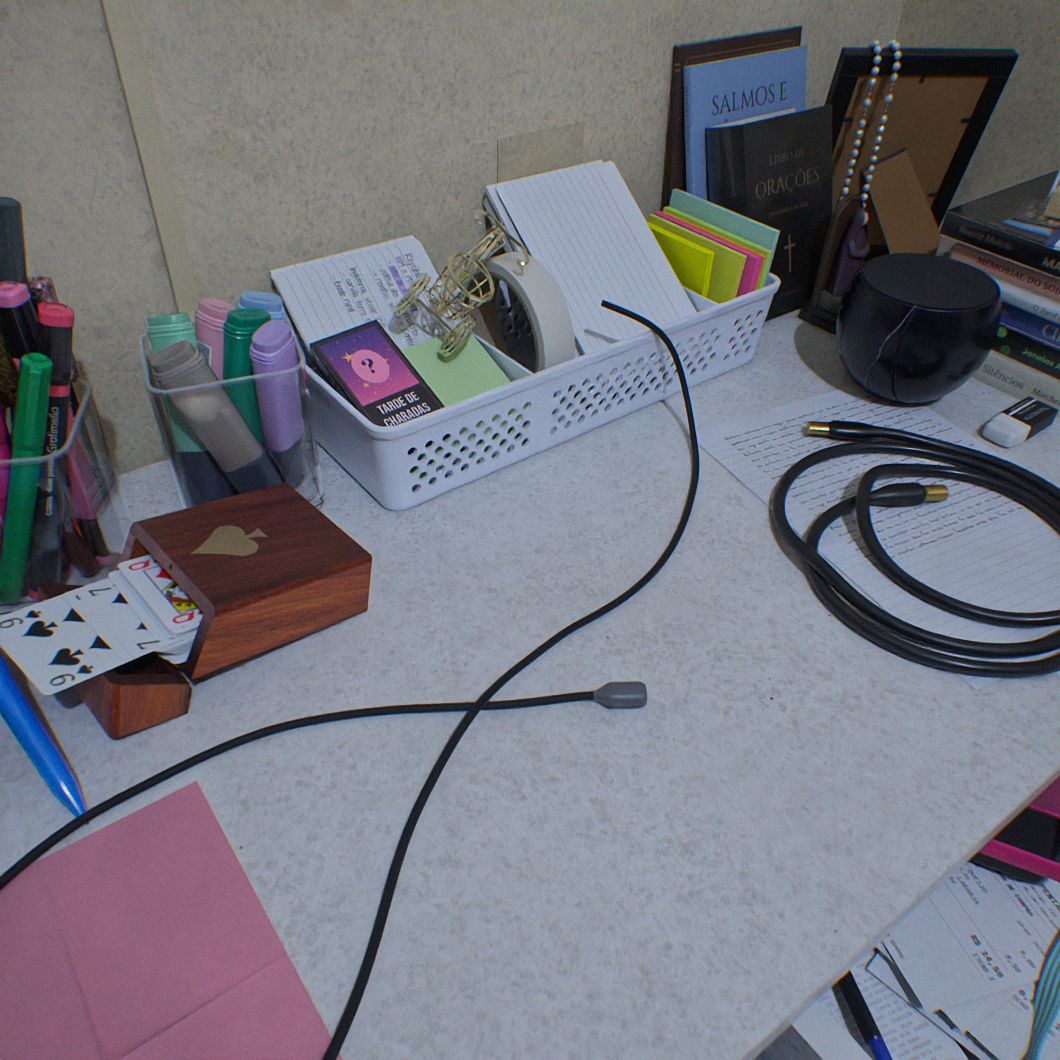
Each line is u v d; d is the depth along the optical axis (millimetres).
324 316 536
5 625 384
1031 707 417
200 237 503
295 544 436
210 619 389
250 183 503
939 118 698
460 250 612
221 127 478
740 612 461
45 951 322
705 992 316
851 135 706
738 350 639
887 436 574
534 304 537
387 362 515
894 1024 392
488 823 366
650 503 529
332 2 478
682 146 662
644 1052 301
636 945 329
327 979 317
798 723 407
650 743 397
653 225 646
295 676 423
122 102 444
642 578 473
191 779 379
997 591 475
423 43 519
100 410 522
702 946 329
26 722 367
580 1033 305
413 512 518
